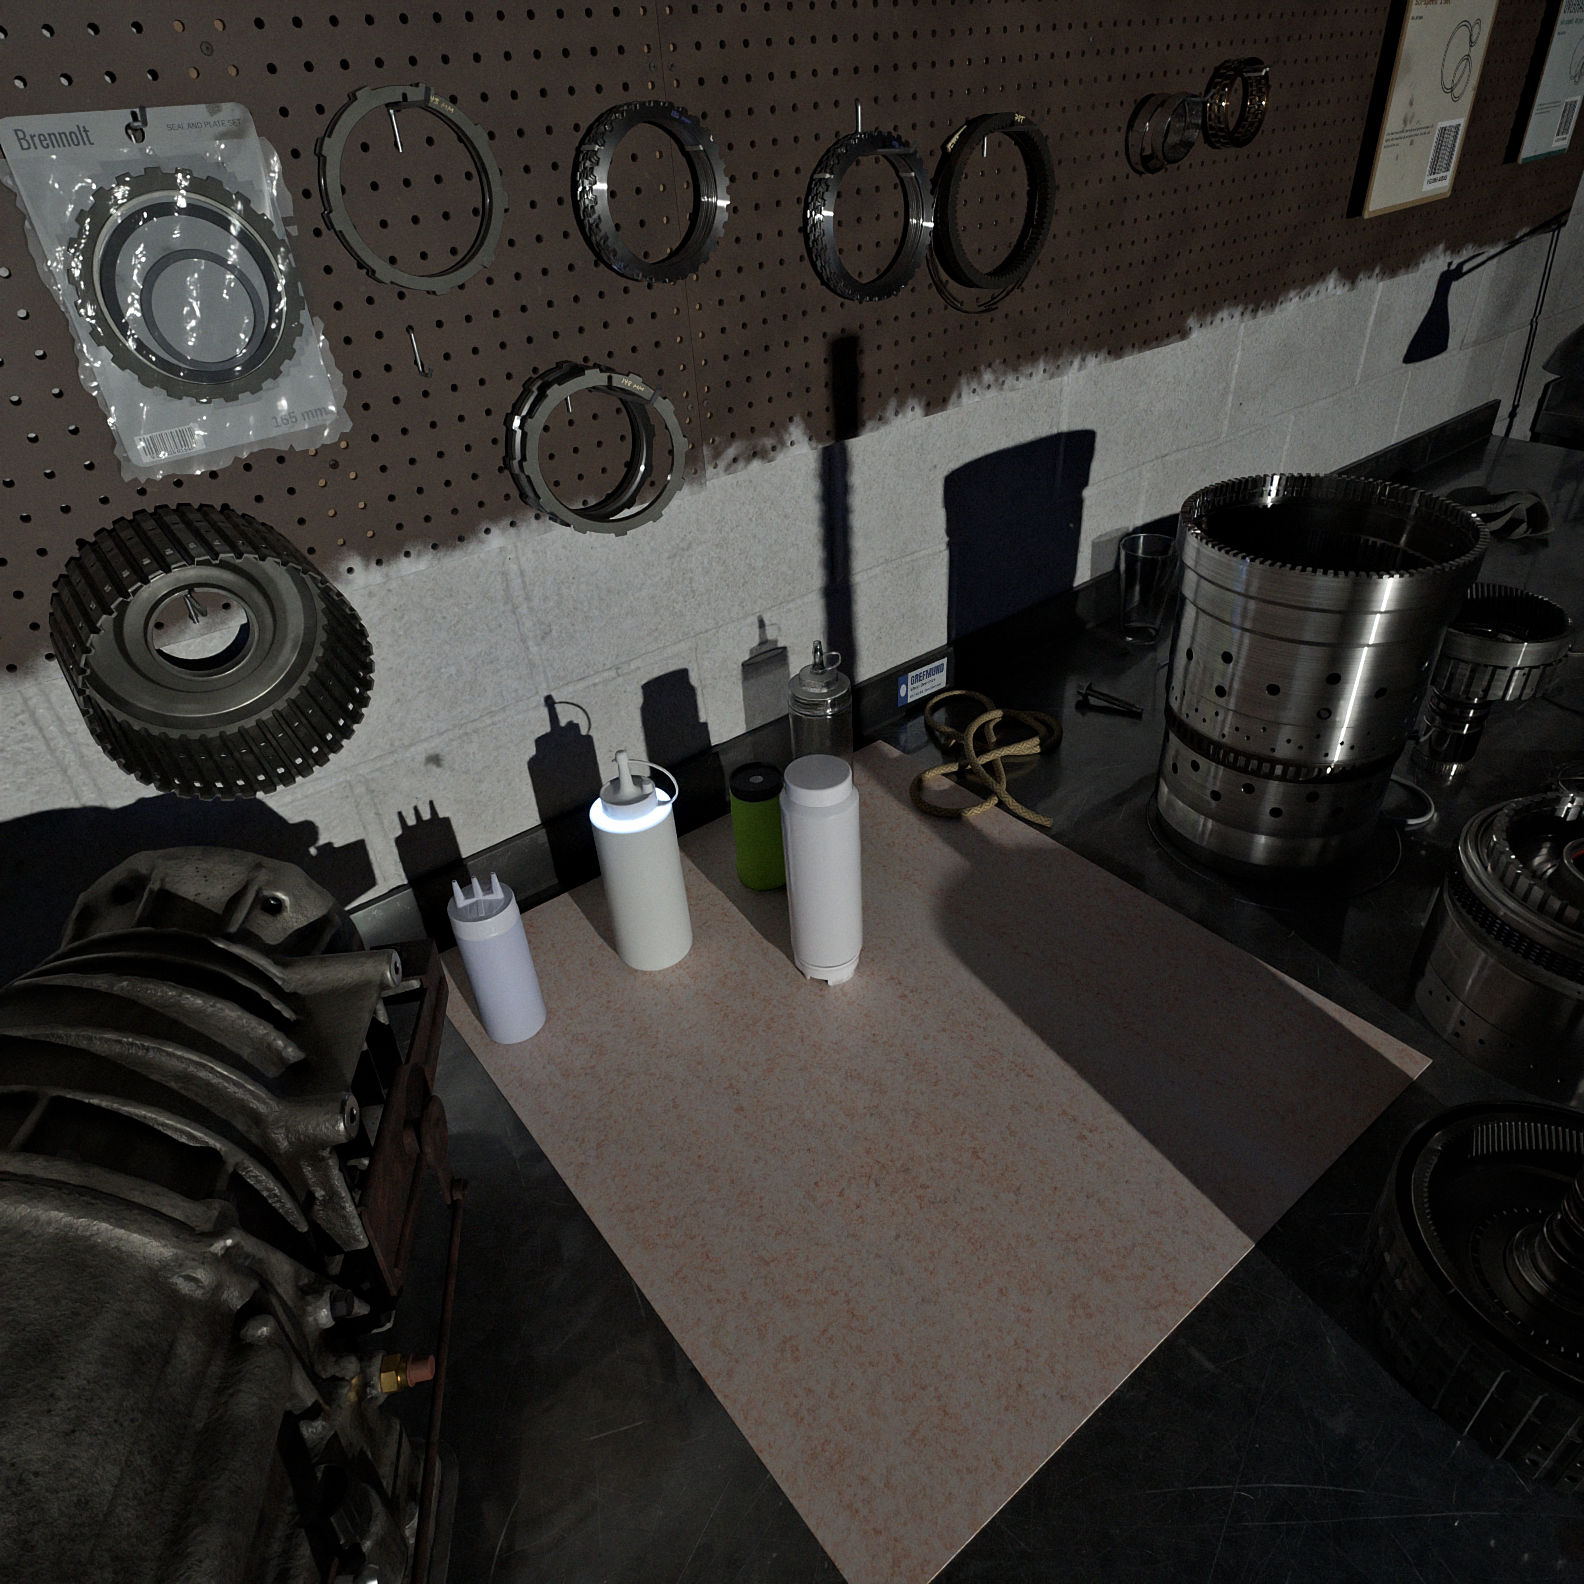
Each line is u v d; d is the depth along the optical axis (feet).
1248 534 3.817
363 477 2.906
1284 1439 2.287
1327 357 5.942
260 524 2.714
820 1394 2.408
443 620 3.333
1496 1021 2.970
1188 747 3.691
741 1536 2.190
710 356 3.413
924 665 4.819
